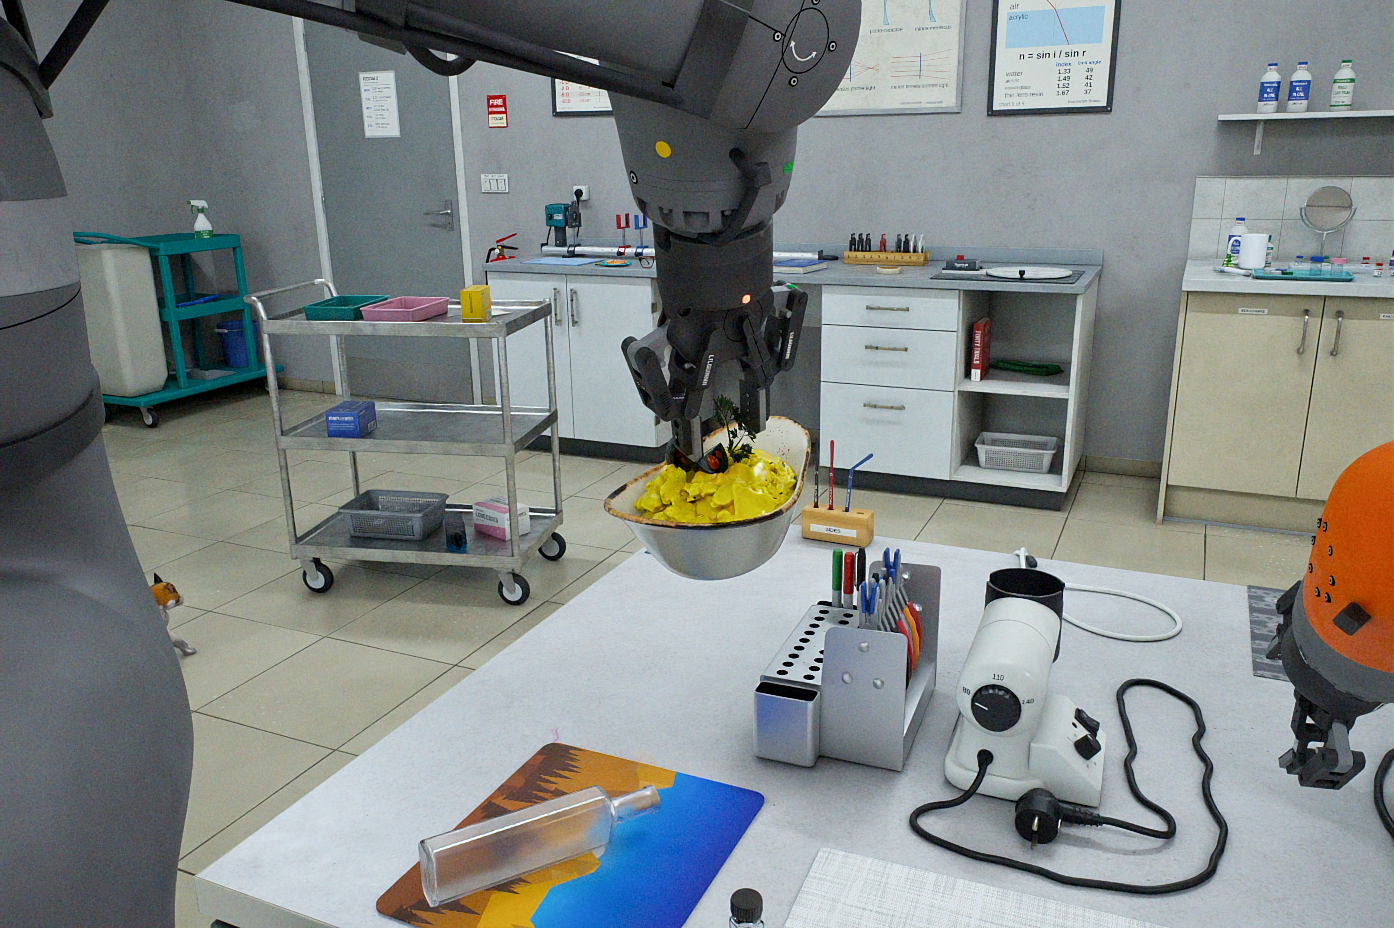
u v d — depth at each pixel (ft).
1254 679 4.023
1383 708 3.810
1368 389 11.471
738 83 1.726
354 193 18.794
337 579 11.577
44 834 1.286
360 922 2.856
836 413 13.888
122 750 1.398
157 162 19.325
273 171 19.416
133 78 18.740
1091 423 14.593
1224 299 11.815
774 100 1.783
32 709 1.325
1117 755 3.550
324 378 20.218
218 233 20.373
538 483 14.689
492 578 11.525
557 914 2.857
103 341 17.553
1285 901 2.872
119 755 1.391
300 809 3.345
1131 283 13.925
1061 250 14.088
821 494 14.036
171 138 19.533
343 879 3.024
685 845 3.124
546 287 15.225
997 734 3.255
